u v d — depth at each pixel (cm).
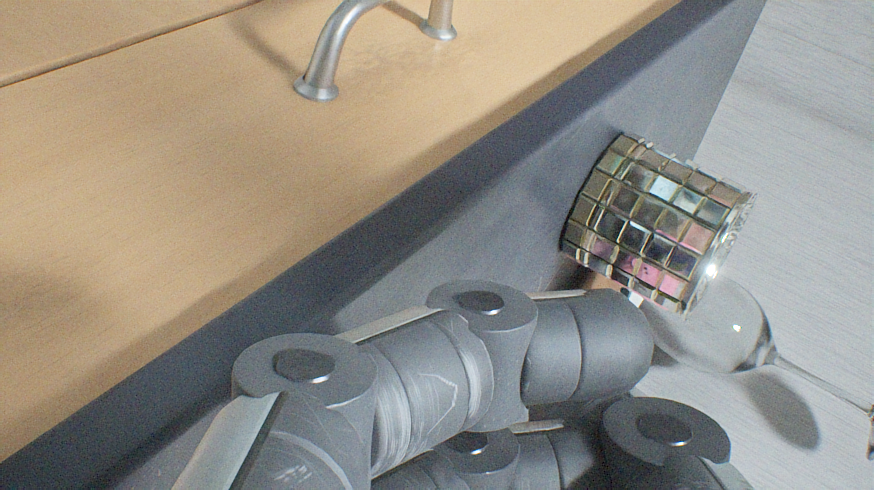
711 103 79.1
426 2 57.2
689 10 62.5
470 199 39.5
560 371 18.6
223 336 30.1
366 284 33.8
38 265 32.5
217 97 43.4
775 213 116.7
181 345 29.4
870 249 114.9
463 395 17.3
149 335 31.1
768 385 90.7
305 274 33.3
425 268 38.1
